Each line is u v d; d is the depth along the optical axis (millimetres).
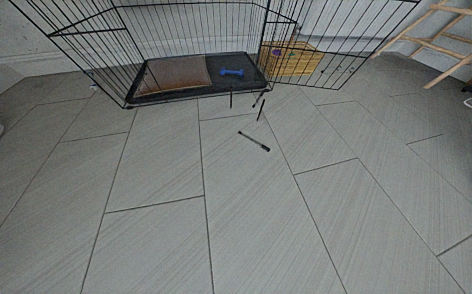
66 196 308
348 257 249
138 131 444
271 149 411
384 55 1000
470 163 385
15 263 226
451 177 355
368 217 294
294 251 257
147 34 658
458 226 276
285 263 245
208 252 255
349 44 934
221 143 421
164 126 459
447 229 273
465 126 499
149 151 397
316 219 294
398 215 295
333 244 264
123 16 572
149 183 338
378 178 355
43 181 328
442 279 222
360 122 496
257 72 674
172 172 358
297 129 463
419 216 292
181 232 275
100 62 705
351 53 978
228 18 674
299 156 397
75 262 234
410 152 411
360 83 688
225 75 655
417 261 241
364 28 751
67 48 620
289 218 295
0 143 398
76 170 351
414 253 249
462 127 494
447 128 488
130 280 224
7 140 406
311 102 562
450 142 441
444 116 537
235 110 515
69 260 235
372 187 339
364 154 405
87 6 513
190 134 440
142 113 498
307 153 404
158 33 666
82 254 242
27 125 451
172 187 334
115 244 256
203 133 444
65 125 455
